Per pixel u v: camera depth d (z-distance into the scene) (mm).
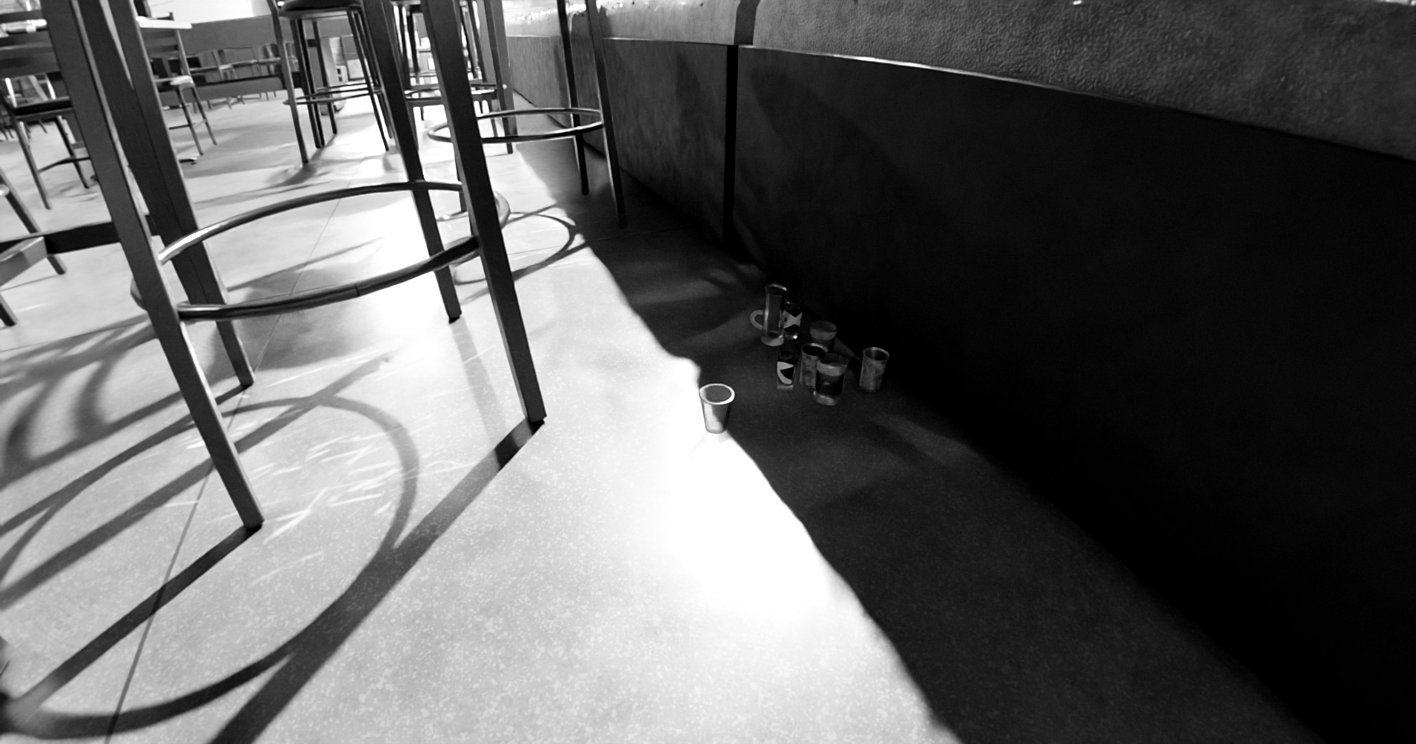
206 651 511
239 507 633
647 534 679
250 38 3743
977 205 689
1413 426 334
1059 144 564
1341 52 344
